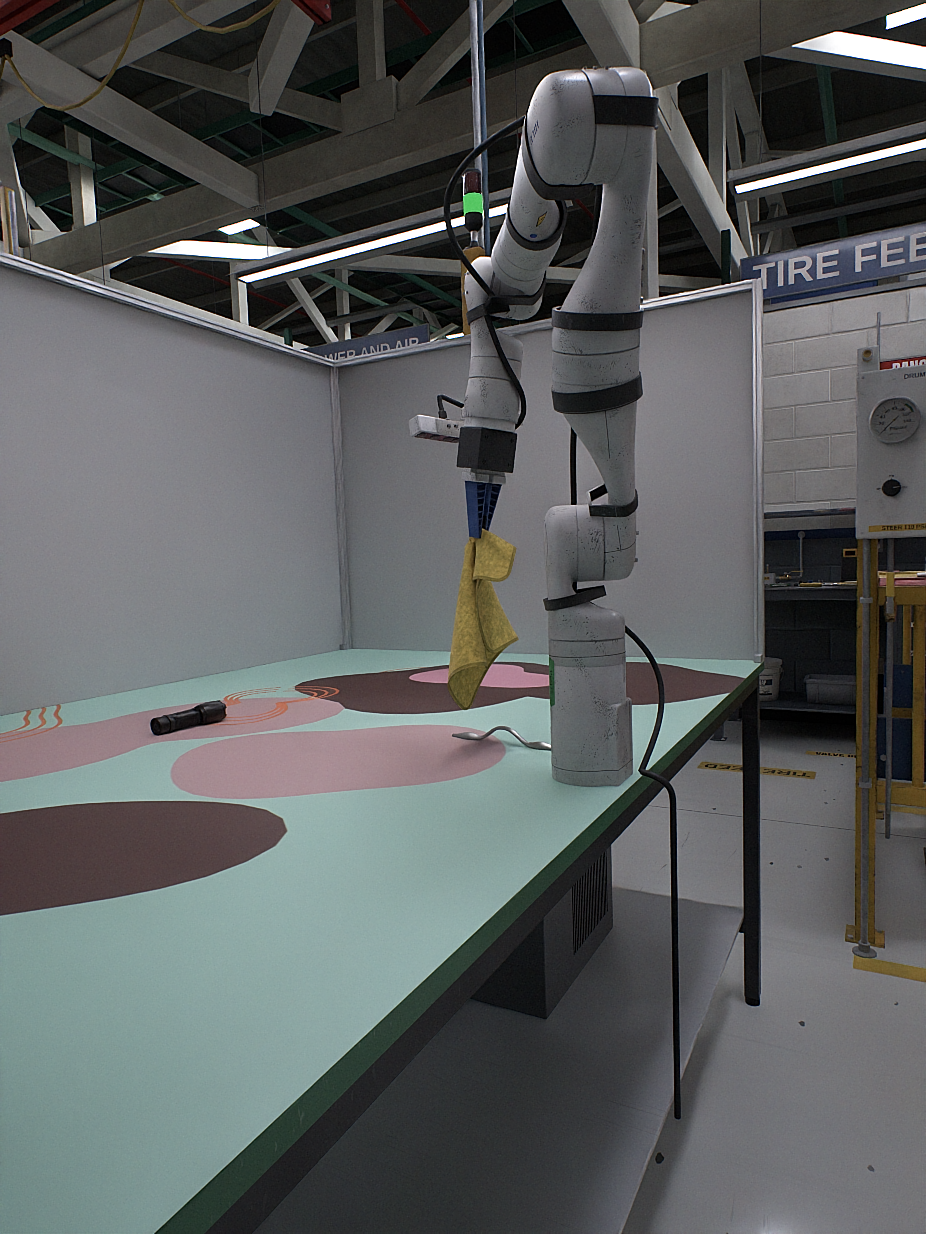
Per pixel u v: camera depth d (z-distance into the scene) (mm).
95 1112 392
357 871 686
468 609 1070
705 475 1902
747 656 1893
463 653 1055
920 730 2087
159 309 1808
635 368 807
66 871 711
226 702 1569
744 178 4329
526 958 1516
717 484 1890
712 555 1911
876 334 4609
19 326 1539
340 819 827
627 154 708
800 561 4888
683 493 1931
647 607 2000
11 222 3504
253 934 576
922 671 2075
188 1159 359
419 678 1794
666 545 1962
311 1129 422
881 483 1964
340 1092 428
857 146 4035
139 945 566
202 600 1954
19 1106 399
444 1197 1097
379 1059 479
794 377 4838
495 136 786
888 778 2082
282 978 513
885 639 4730
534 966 1509
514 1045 1432
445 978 529
